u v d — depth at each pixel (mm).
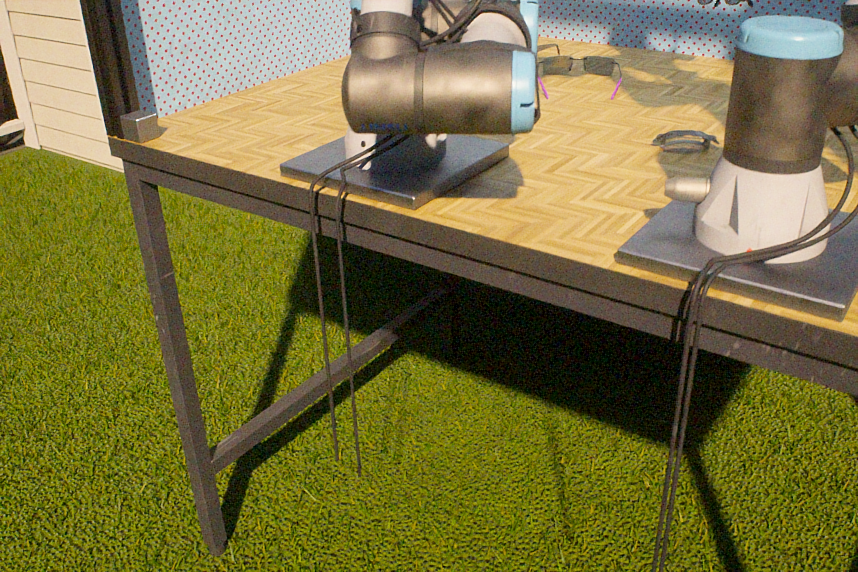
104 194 3327
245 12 1388
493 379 2123
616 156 1083
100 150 3564
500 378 2126
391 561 1603
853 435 1876
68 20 3329
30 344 2341
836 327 704
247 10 1390
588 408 2004
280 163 1051
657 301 794
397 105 749
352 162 1036
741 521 1659
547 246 858
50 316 2478
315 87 1425
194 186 1170
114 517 1728
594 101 1301
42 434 1980
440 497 1754
